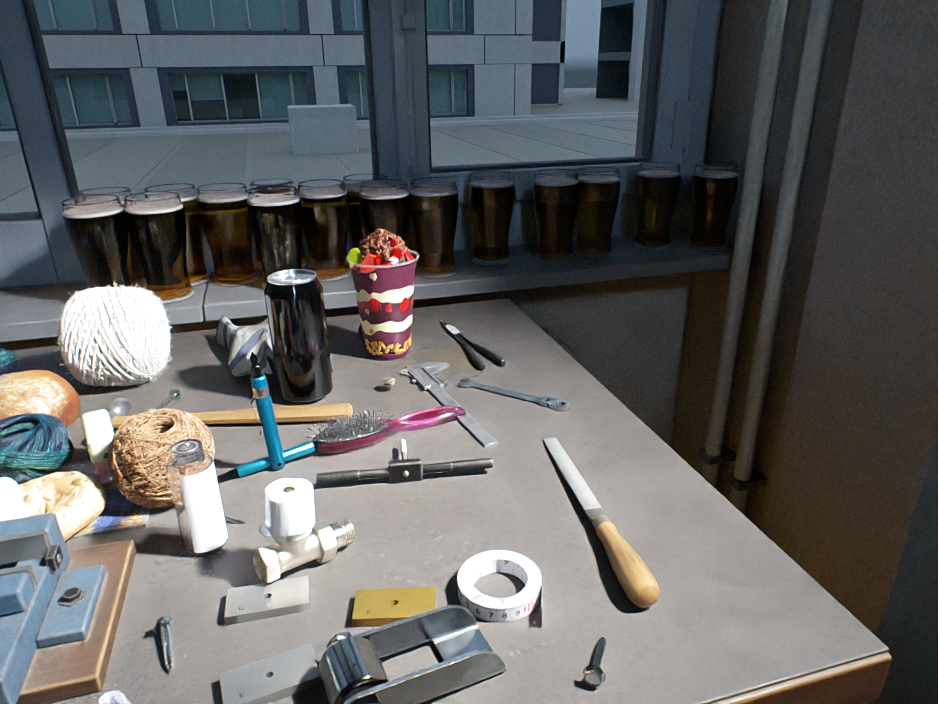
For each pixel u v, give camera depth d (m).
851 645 0.471
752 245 1.277
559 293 1.464
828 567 1.142
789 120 1.198
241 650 0.472
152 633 0.487
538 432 0.747
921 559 1.017
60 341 0.805
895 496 0.994
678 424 1.674
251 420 0.760
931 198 0.882
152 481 0.587
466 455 0.704
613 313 1.523
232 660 0.464
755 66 1.263
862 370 1.024
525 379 0.872
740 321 1.337
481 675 0.441
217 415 0.759
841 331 1.053
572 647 0.471
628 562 0.517
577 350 1.533
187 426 0.610
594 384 0.857
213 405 0.814
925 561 1.022
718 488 1.543
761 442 1.378
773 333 1.240
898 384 0.965
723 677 0.447
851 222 1.010
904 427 0.965
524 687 0.442
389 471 0.652
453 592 0.522
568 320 1.496
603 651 0.460
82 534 0.585
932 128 0.869
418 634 0.464
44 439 0.642
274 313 0.765
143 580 0.537
